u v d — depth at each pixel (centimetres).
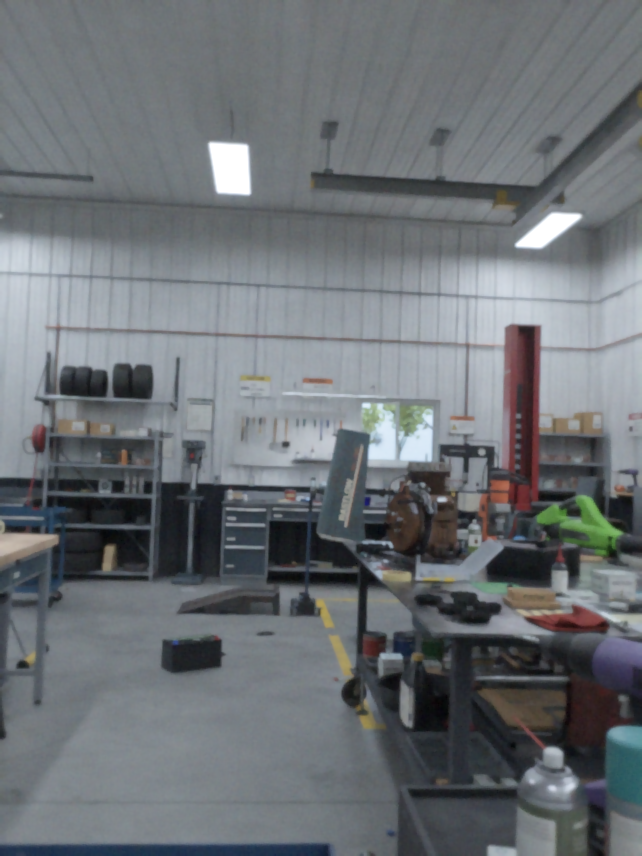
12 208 903.0
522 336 781.0
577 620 224.7
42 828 281.4
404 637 422.6
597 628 219.8
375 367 929.8
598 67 576.2
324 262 930.6
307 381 920.5
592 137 549.6
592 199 854.2
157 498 902.9
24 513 683.3
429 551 348.0
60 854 96.5
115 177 835.0
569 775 73.1
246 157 661.7
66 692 444.1
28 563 389.1
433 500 344.4
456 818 101.1
